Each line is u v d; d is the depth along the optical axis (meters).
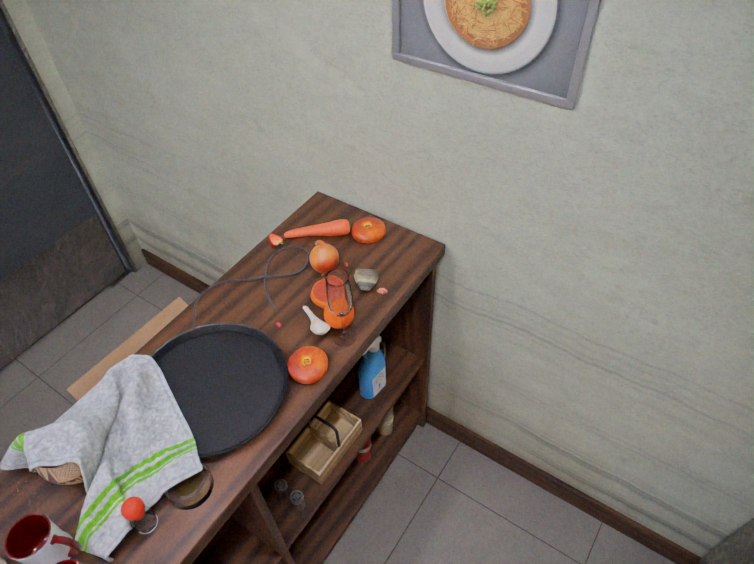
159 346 1.388
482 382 1.968
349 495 2.083
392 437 2.232
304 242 1.616
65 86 2.324
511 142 1.264
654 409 1.558
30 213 2.455
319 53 1.418
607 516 2.040
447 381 2.100
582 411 1.750
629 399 1.591
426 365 2.024
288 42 1.454
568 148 1.192
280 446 1.212
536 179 1.290
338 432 1.662
